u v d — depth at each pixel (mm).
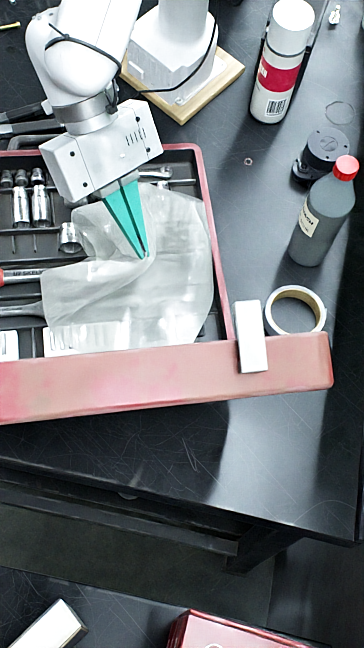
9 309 979
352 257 1105
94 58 711
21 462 921
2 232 1038
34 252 1039
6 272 999
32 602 945
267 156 1176
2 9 1255
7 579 954
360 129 1217
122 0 704
